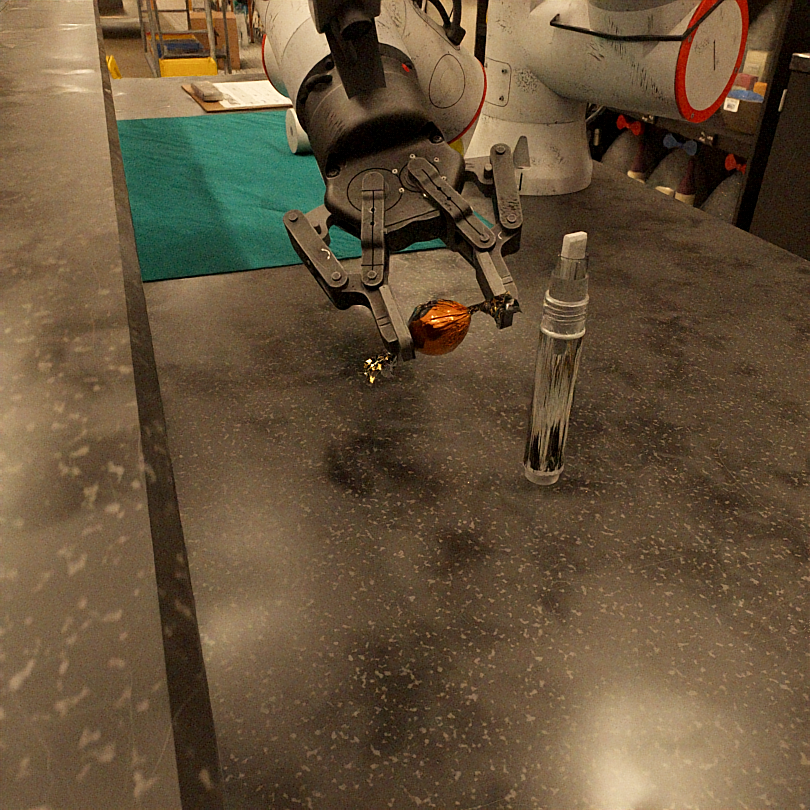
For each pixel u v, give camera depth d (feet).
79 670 0.299
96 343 0.531
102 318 0.564
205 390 1.548
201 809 0.259
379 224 1.339
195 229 2.349
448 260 2.176
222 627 1.028
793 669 0.986
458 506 1.252
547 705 0.934
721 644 1.019
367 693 0.944
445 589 1.094
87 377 0.491
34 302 0.586
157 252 2.180
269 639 1.012
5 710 0.284
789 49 6.618
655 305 1.939
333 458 1.359
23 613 0.323
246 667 0.974
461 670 0.976
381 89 1.379
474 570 1.128
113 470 0.409
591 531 1.206
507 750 0.882
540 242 2.315
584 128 2.749
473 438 1.420
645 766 0.868
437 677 0.966
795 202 6.359
